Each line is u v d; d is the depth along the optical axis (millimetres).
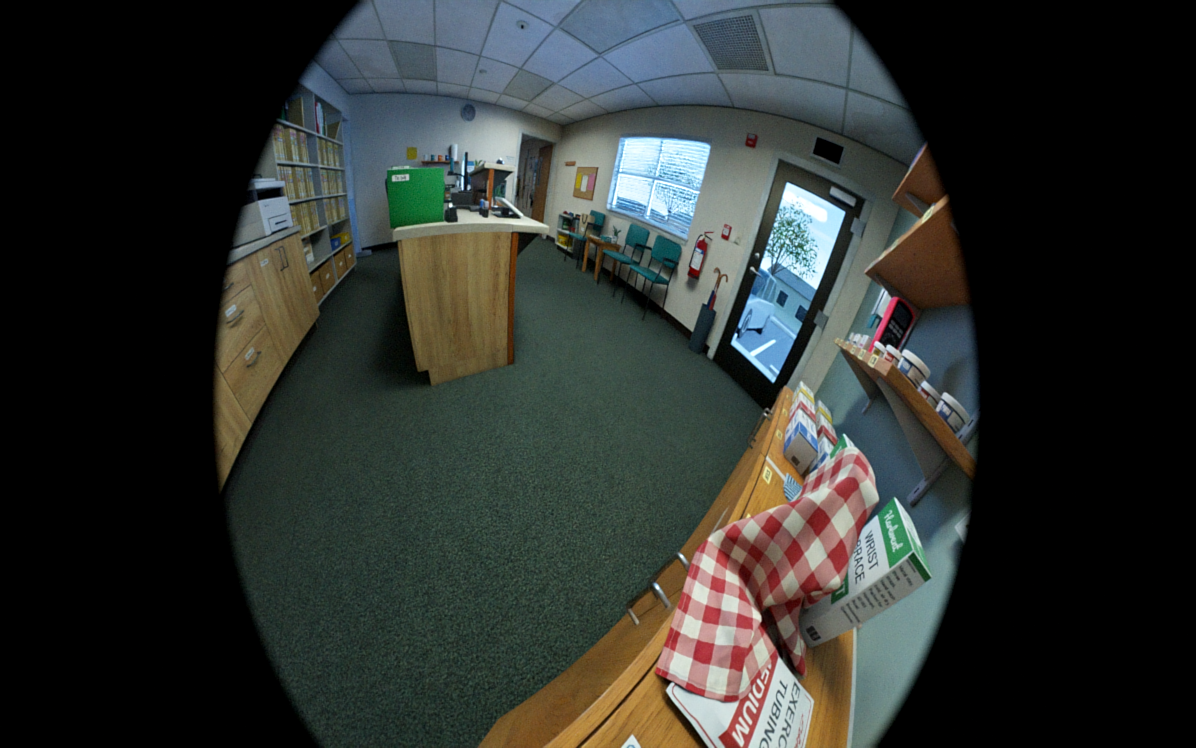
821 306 1383
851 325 1159
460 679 418
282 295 607
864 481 134
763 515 237
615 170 3111
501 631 559
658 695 153
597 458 1164
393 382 1071
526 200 6122
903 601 115
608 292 3140
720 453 1431
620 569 811
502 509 849
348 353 1076
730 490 622
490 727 360
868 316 818
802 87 729
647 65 1437
